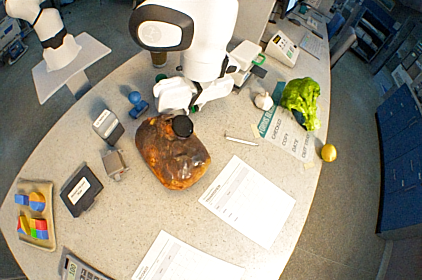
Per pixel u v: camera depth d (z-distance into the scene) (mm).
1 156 722
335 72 2249
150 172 358
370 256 826
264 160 418
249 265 282
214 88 392
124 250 258
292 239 320
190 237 301
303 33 967
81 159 336
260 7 455
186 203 338
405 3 1194
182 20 197
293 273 804
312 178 410
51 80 395
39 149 312
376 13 2192
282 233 327
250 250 301
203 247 294
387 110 1579
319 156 451
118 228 281
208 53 259
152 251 270
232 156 410
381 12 2048
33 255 160
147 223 301
